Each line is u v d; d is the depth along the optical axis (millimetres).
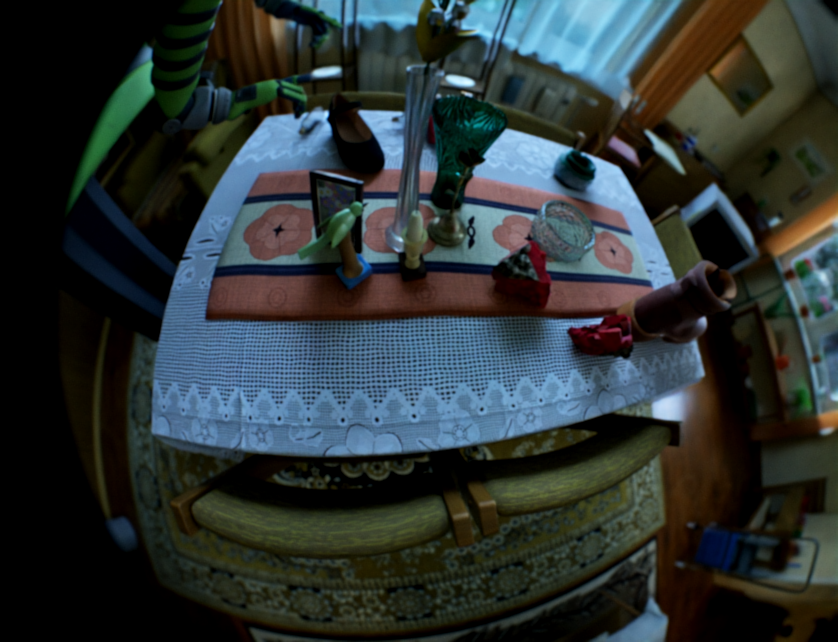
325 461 451
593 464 390
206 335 218
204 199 607
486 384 357
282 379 256
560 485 332
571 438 1144
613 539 992
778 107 998
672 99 1188
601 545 961
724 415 1697
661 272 637
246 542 138
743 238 1062
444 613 617
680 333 501
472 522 852
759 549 942
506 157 578
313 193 269
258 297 272
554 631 672
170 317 188
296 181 353
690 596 917
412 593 628
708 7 448
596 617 751
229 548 379
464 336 372
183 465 421
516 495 302
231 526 138
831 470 803
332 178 254
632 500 1116
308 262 320
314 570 526
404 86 1111
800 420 1221
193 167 461
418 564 702
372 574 615
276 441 224
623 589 866
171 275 363
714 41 644
